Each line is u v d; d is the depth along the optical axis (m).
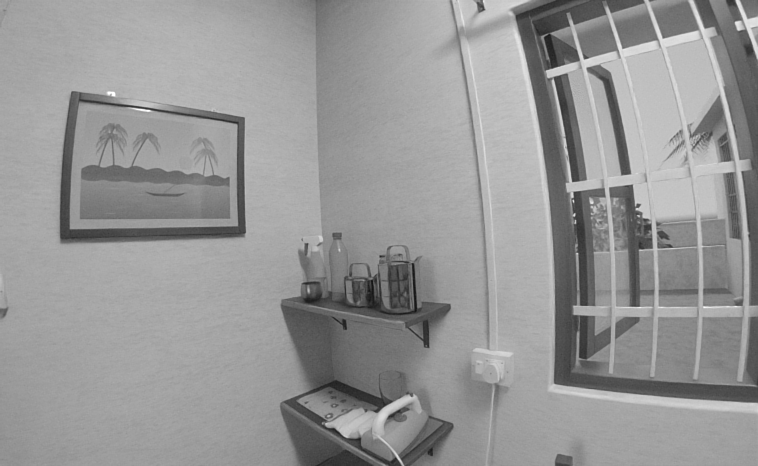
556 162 0.755
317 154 1.417
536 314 0.766
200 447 0.895
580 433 0.655
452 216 0.948
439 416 0.971
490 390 0.848
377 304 1.009
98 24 0.749
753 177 0.445
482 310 0.877
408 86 1.055
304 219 1.341
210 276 1.024
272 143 1.250
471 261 0.904
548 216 0.754
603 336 0.812
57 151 0.684
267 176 1.225
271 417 1.117
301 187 1.342
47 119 0.659
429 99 0.996
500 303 0.839
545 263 0.753
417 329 1.041
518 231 0.805
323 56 1.402
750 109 0.424
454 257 0.944
